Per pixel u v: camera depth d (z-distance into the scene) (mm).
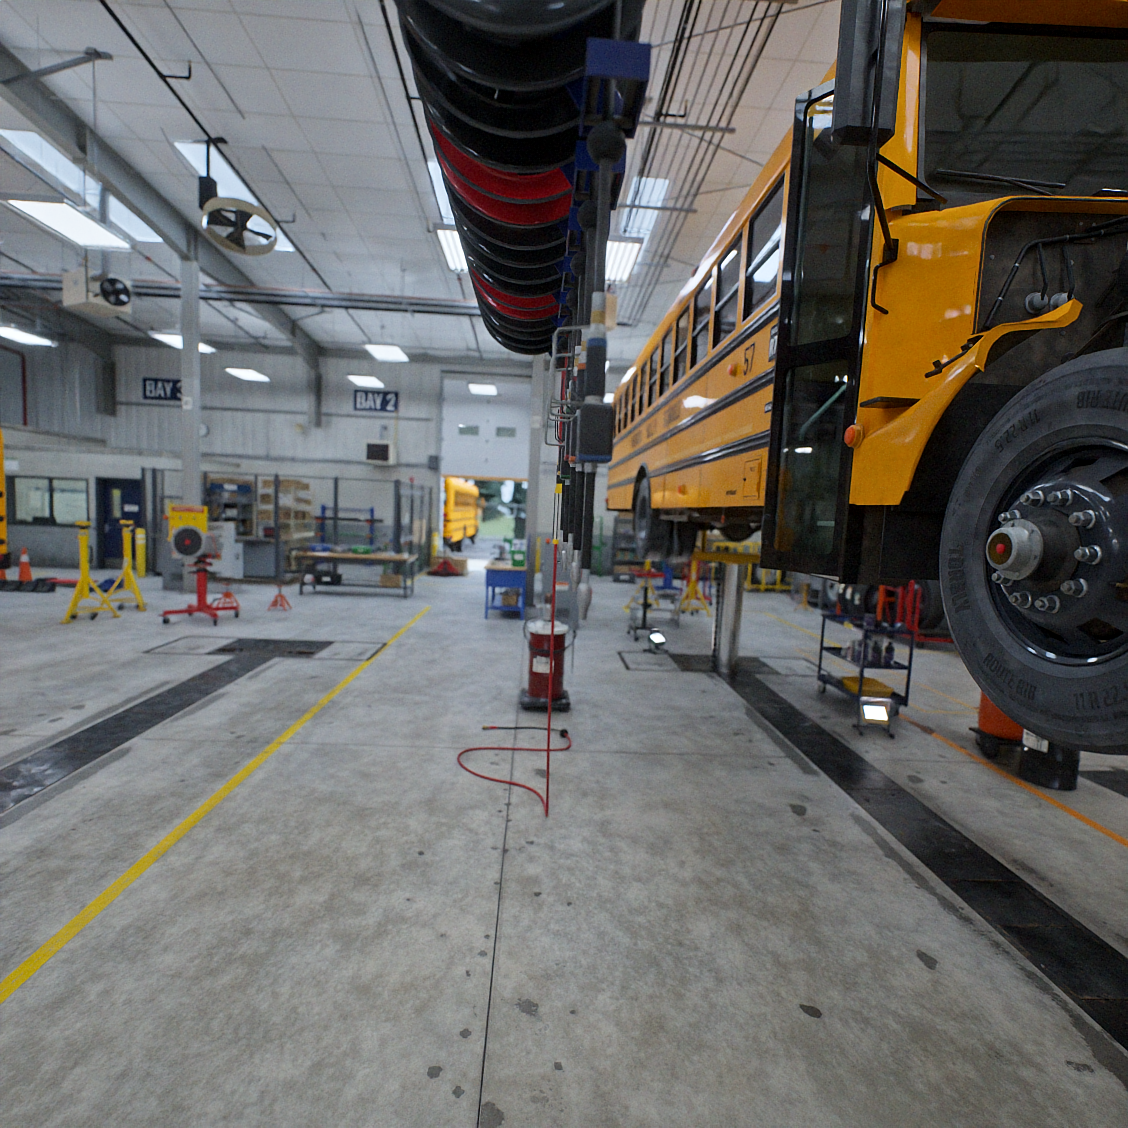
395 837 3501
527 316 2612
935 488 2298
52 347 17591
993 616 1867
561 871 3247
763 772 4648
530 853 3403
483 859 3323
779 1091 2053
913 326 2345
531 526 11894
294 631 8799
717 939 2779
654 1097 2010
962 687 7439
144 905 2825
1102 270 2262
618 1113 1951
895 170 2088
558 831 3651
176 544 8746
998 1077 2144
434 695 6147
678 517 5967
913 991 2523
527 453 18398
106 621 8871
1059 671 1622
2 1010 2225
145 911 2785
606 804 4018
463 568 16974
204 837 3408
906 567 2380
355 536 18475
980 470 1915
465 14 1029
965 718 6219
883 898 3145
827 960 2679
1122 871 3506
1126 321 1989
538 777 4375
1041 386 1702
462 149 1452
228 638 8178
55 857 3159
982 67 3302
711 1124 1930
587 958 2623
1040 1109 2032
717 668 7817
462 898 2984
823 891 3180
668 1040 2232
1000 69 3312
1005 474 1838
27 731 4763
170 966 2469
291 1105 1927
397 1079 2031
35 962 2456
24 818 3515
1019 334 1922
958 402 2272
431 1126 1882
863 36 2025
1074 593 1506
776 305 3412
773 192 3601
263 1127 1856
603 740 5147
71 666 6552
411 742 4907
